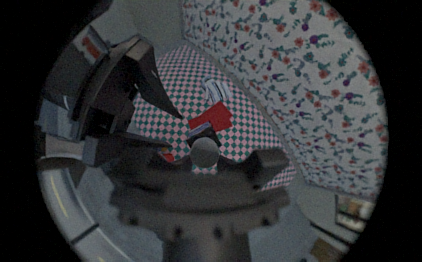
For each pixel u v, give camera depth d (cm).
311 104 23.6
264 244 115.7
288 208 44.2
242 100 47.6
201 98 44.7
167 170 5.1
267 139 46.9
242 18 18.6
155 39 122.1
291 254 116.1
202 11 23.2
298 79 22.5
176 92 43.5
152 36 118.1
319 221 82.4
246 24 20.0
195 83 45.4
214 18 24.5
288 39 15.0
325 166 28.2
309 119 27.8
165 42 111.8
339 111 14.2
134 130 38.5
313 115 25.1
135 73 5.3
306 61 15.7
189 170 11.5
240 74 44.8
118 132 7.5
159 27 82.5
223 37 31.9
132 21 96.2
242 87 48.9
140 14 66.5
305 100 25.1
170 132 40.9
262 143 46.2
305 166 43.0
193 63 47.0
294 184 46.7
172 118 41.7
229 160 9.5
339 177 20.4
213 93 45.1
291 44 15.6
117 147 5.3
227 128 44.5
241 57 35.5
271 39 19.2
